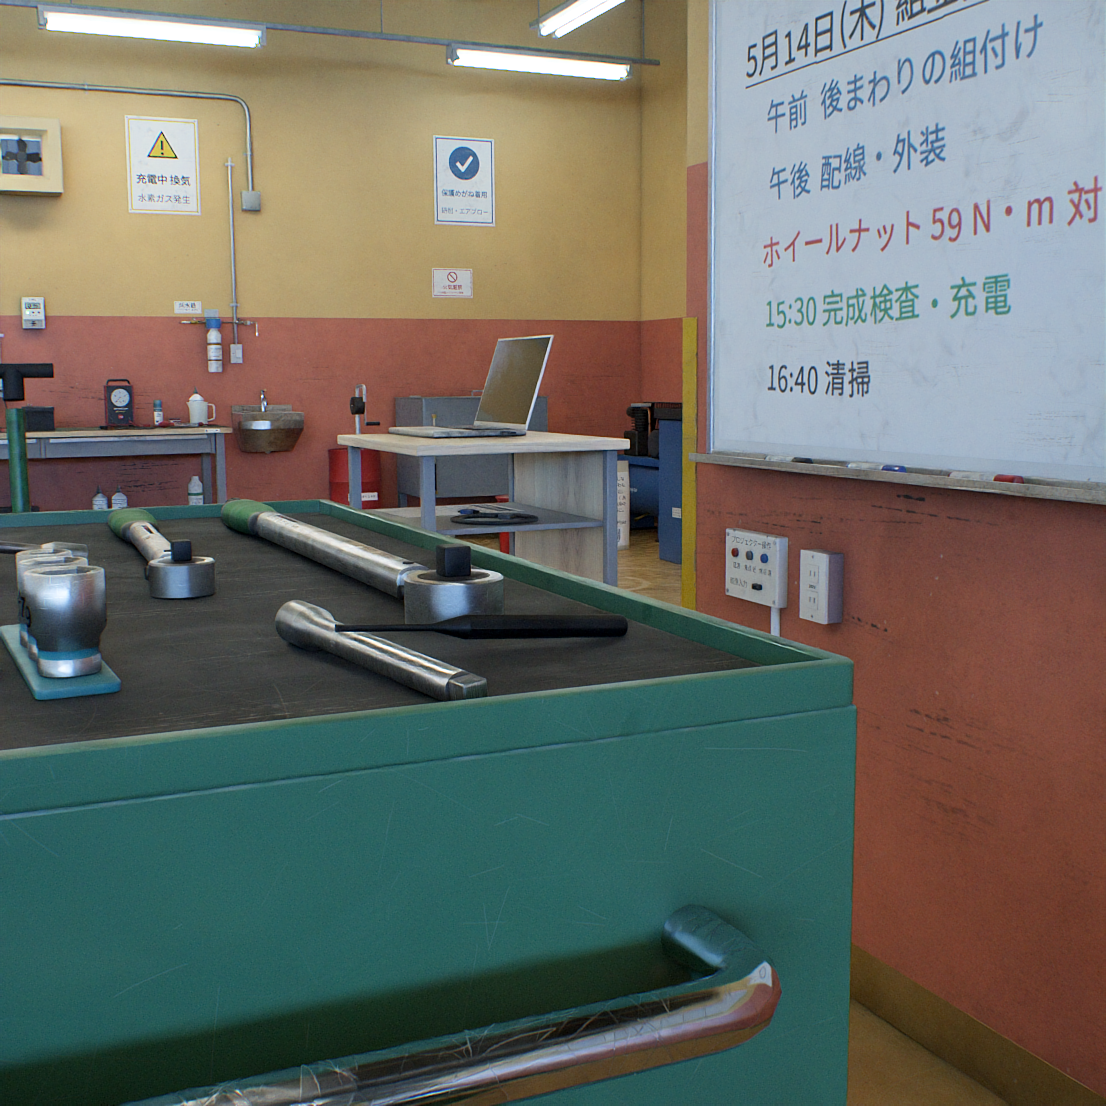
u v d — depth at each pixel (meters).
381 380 9.262
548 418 9.806
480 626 0.538
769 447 2.461
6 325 8.248
